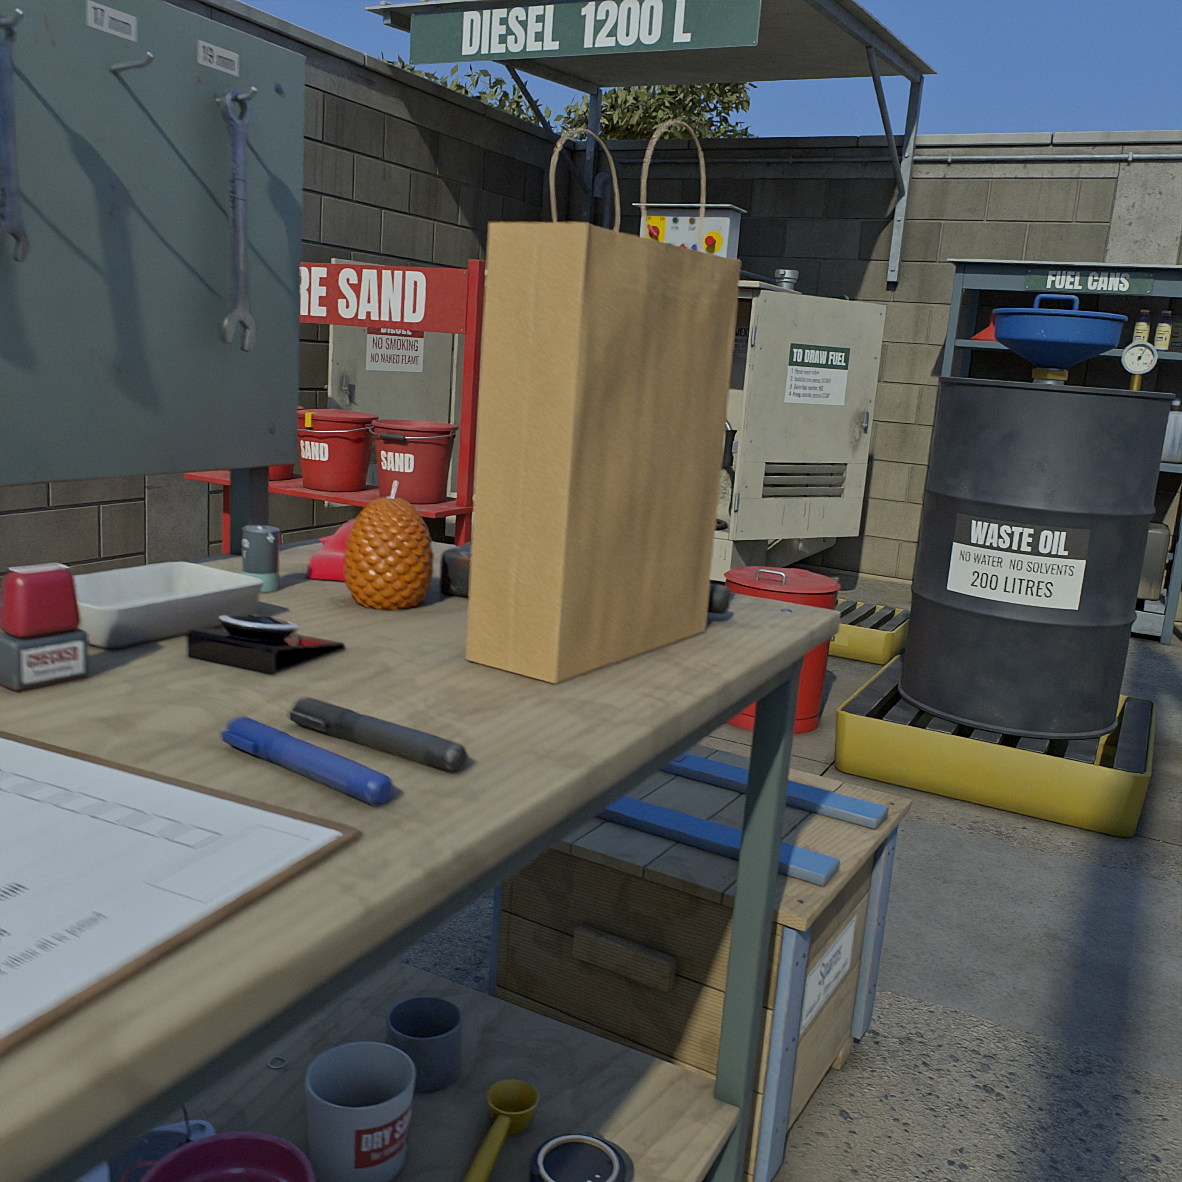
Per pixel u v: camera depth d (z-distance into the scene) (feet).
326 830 1.828
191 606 2.927
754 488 15.338
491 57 14.565
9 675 2.411
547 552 2.721
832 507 16.201
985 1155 5.116
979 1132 5.269
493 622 2.846
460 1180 3.637
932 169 18.155
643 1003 4.770
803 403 15.491
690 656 3.122
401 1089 3.761
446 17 14.782
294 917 1.578
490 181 18.806
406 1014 4.238
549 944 4.982
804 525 15.979
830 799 5.404
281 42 14.260
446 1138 3.824
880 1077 5.625
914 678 10.056
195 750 2.166
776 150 19.261
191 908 1.553
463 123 17.893
